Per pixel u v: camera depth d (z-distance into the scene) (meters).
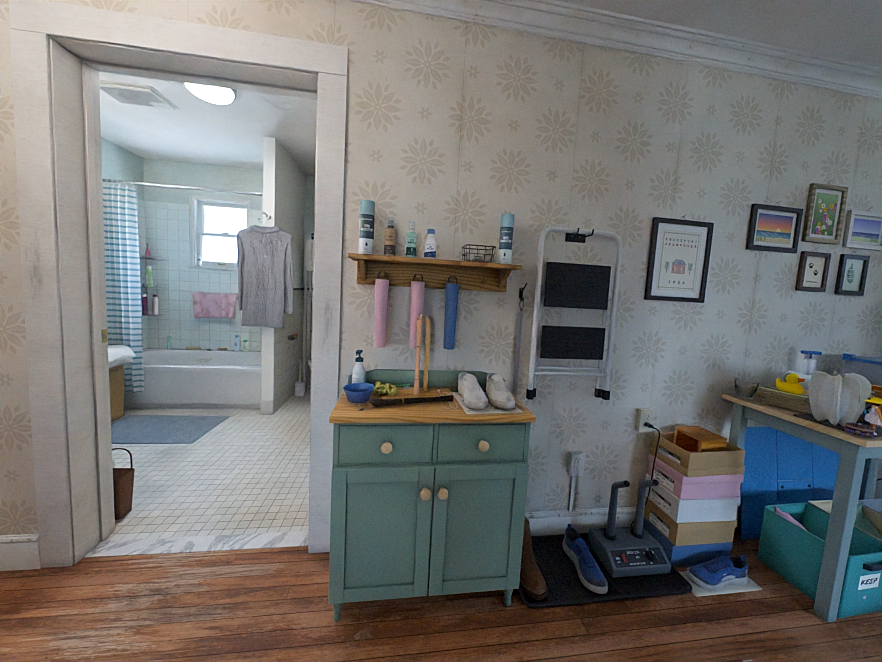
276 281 2.697
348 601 1.092
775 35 1.378
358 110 1.281
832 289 1.688
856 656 1.101
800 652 1.106
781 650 1.110
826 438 1.254
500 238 1.337
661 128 1.469
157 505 1.647
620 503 1.626
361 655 1.029
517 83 1.359
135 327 2.655
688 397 1.624
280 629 1.092
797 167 1.589
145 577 1.250
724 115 1.507
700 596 1.303
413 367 1.410
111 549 1.363
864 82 1.575
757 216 1.573
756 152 1.549
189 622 1.097
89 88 1.251
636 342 1.553
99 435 1.362
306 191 3.516
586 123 1.417
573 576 1.362
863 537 1.344
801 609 1.267
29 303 1.172
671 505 1.448
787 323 1.667
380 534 1.094
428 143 1.331
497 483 1.138
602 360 1.487
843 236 1.667
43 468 1.229
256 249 2.648
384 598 1.110
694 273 1.553
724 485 1.429
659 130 1.468
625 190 1.472
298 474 1.986
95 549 1.358
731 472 1.427
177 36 1.160
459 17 1.295
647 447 1.617
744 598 1.303
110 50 1.167
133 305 2.636
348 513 1.071
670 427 1.625
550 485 1.560
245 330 3.553
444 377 1.398
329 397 1.358
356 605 1.191
